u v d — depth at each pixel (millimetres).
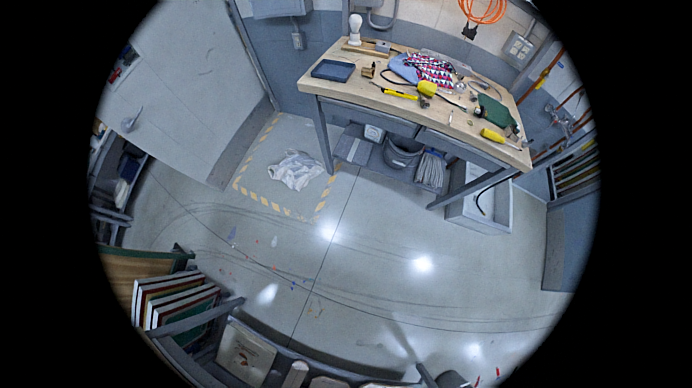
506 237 1103
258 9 581
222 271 1059
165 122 631
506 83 559
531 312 759
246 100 1220
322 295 1019
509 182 1049
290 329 912
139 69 352
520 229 1115
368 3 497
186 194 1313
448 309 930
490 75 581
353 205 1267
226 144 1188
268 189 1326
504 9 254
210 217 1229
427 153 1149
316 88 524
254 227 1205
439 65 525
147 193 1318
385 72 543
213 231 1183
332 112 658
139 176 1418
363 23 638
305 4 553
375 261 1106
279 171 1265
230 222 1217
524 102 568
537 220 1127
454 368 695
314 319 949
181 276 739
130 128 423
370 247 1146
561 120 429
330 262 1110
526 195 1242
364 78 527
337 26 692
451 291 984
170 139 700
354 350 849
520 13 248
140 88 405
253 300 986
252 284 1035
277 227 1207
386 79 518
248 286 1027
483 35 439
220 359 578
